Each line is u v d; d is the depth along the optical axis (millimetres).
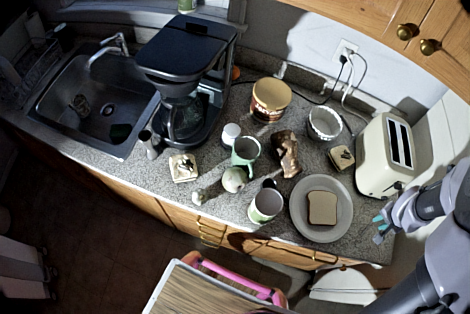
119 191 1051
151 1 850
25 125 759
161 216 1204
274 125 881
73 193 1545
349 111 952
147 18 875
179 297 525
